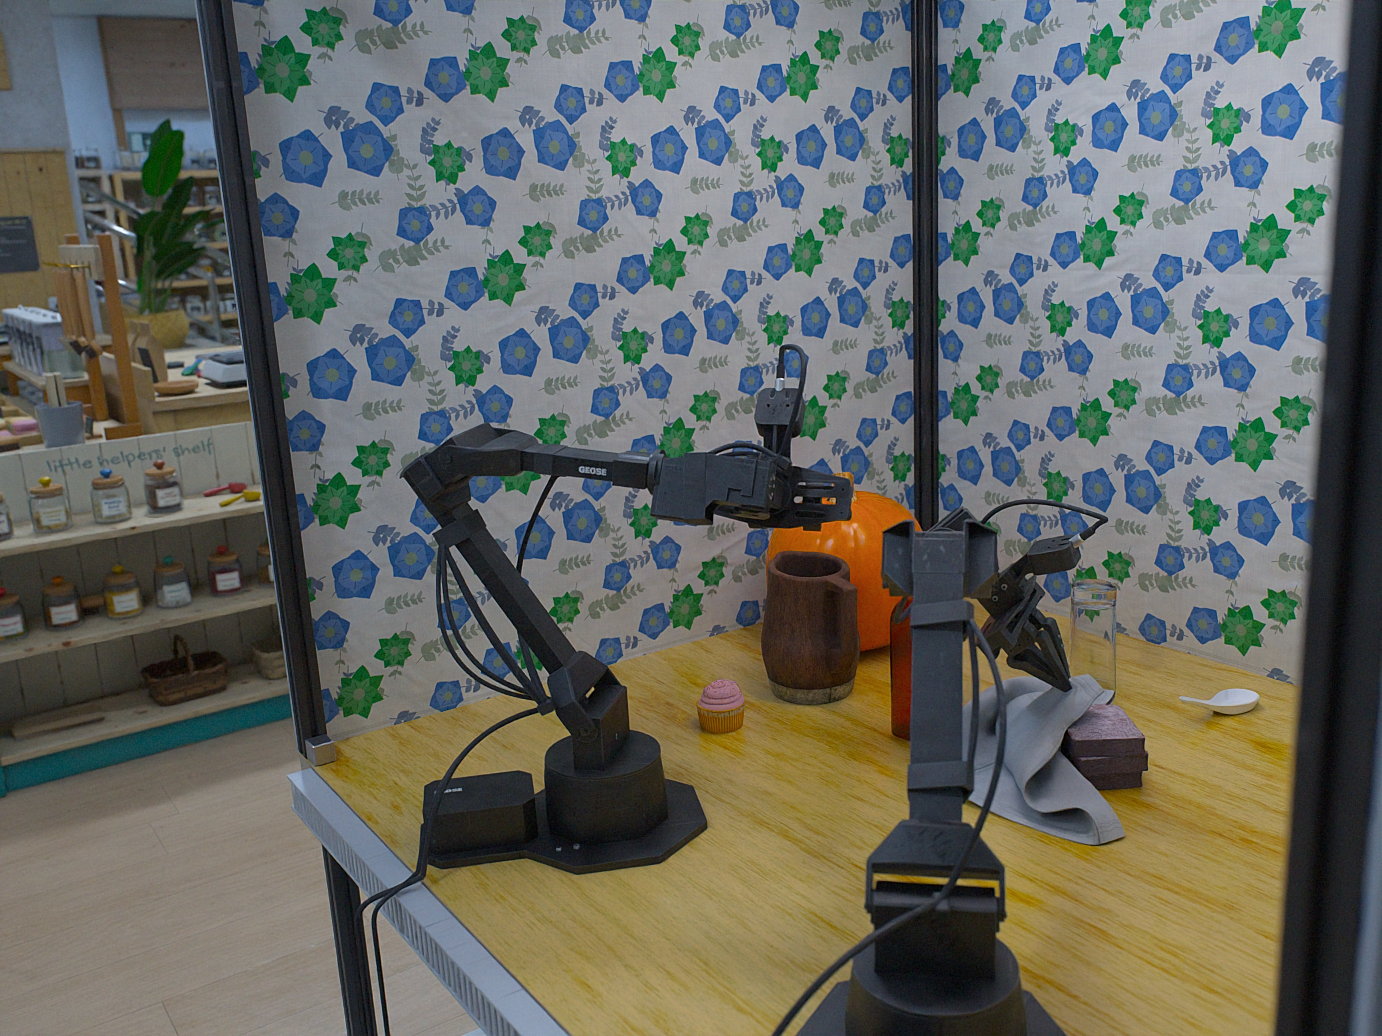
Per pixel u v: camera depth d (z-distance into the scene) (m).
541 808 1.378
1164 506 1.747
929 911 0.917
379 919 2.503
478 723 1.639
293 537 1.497
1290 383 1.564
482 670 1.271
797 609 1.614
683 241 1.769
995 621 1.386
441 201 1.559
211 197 9.264
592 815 1.286
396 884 1.261
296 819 2.937
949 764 0.961
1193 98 1.602
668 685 1.736
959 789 0.961
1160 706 1.587
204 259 9.579
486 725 1.631
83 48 8.904
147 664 3.547
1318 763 0.431
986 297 1.945
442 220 1.564
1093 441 1.827
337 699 1.596
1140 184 1.687
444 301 1.584
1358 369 0.399
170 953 2.422
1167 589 1.767
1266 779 1.383
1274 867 1.207
